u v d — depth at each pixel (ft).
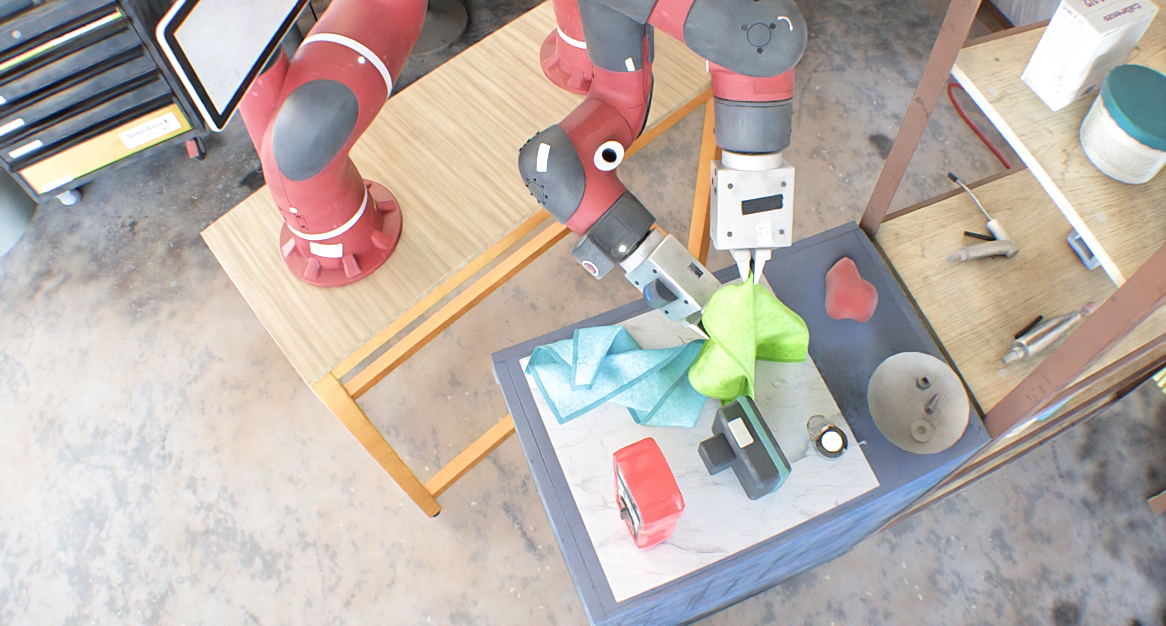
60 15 5.878
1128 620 5.404
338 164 3.245
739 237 2.698
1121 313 2.318
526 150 3.026
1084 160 2.522
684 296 3.052
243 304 7.218
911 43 8.514
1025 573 5.679
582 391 3.442
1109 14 2.323
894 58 8.396
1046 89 2.620
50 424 6.690
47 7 5.755
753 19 1.958
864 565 5.827
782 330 3.293
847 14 8.767
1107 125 2.365
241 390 6.788
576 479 3.278
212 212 7.775
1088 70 2.474
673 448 3.322
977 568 5.737
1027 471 6.083
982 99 2.685
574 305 7.045
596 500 3.231
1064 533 5.803
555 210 3.059
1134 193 2.447
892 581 5.749
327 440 6.534
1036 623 5.480
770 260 3.755
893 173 3.440
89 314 7.261
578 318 6.982
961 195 3.967
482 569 5.975
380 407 6.660
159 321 7.177
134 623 5.792
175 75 7.095
